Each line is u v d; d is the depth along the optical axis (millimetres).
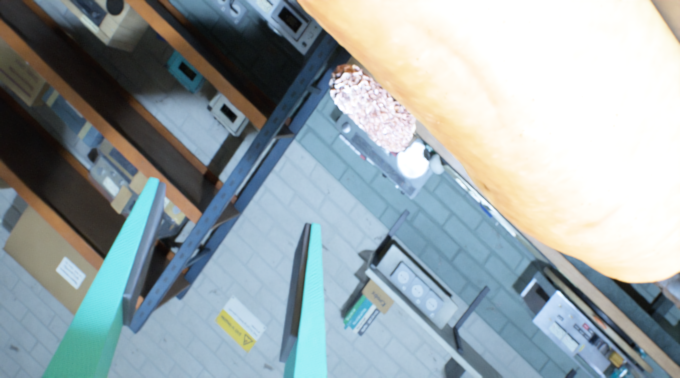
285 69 2499
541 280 2191
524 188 161
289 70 2497
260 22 2491
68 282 2223
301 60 2488
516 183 161
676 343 1854
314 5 139
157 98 2572
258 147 2032
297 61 2492
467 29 128
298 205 2548
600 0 133
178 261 2104
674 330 2430
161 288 2120
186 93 2555
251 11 2491
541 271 2468
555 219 166
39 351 2749
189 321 2655
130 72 2573
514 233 2011
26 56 2092
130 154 2085
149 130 2457
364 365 2587
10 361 2769
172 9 2477
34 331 2741
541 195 160
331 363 2602
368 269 2236
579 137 145
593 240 166
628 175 152
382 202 2509
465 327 2524
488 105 141
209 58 2322
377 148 2290
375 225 2521
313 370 143
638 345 1987
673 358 1860
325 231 2546
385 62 143
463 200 2472
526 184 159
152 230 154
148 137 2381
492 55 132
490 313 2505
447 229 2489
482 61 133
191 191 2267
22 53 2092
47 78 2091
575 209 159
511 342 2506
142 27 2273
